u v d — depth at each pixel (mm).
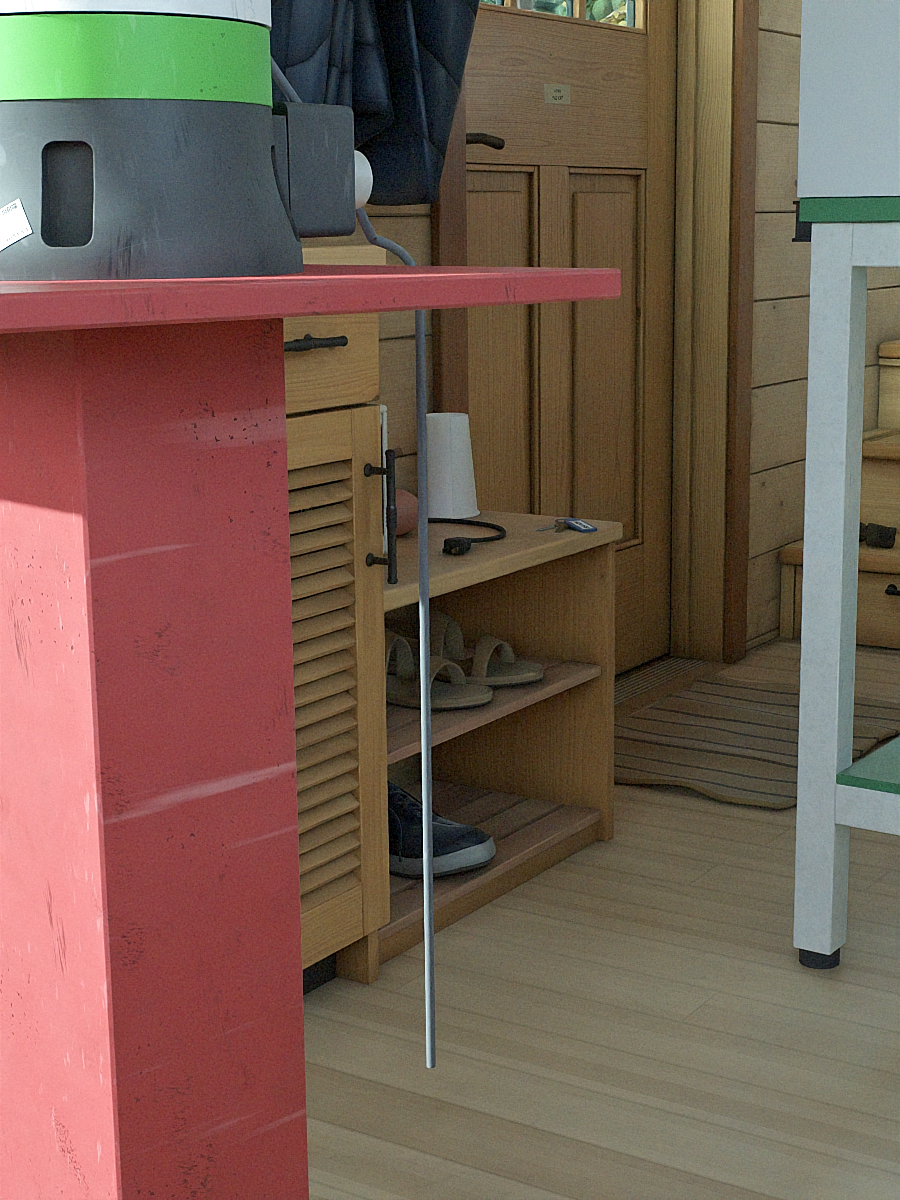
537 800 2639
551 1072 1900
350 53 2222
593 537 2455
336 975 2144
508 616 2621
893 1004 2053
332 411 1925
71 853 755
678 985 2111
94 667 725
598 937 2254
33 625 751
